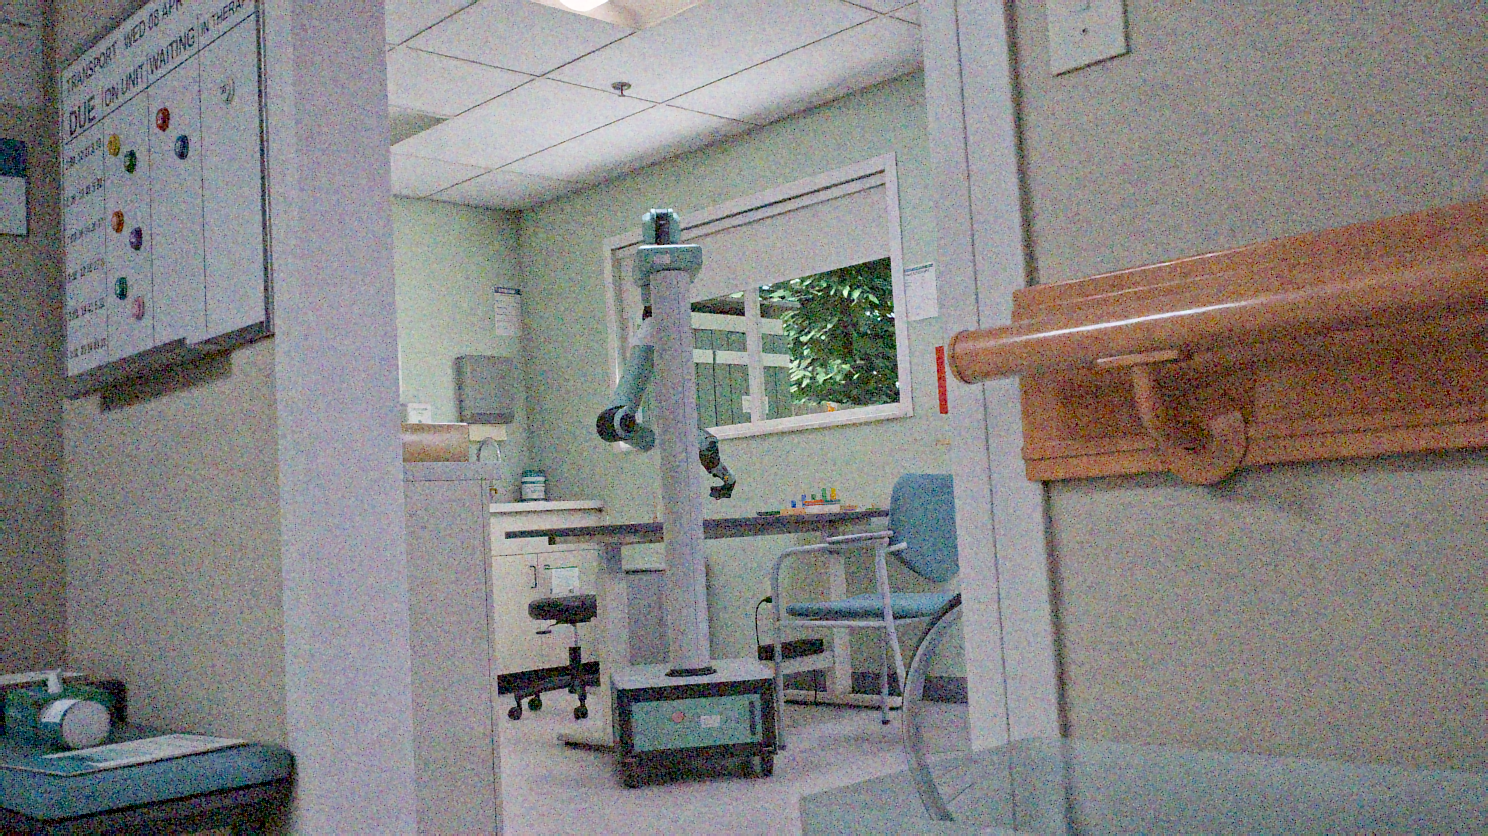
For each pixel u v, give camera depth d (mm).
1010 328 1035
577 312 7128
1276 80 1003
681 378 4151
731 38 5032
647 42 5023
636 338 4333
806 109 5958
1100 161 1107
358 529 2111
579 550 6876
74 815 1850
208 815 2038
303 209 2099
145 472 2542
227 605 2280
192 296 2369
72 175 2812
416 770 2691
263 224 2163
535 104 5666
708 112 5918
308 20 2136
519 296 7482
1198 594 1042
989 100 1172
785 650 5217
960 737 4522
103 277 2678
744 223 6279
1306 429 960
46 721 2140
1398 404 919
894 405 5657
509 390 7259
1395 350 921
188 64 2395
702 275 6490
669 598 4124
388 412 2166
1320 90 980
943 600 4498
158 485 2497
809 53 5244
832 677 5434
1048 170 1142
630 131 6131
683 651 4085
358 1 2201
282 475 2115
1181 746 1050
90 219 2734
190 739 2149
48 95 2913
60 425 2866
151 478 2521
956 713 5063
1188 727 1046
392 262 2197
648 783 4030
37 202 2877
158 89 2491
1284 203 998
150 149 2514
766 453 6119
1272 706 999
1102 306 1078
